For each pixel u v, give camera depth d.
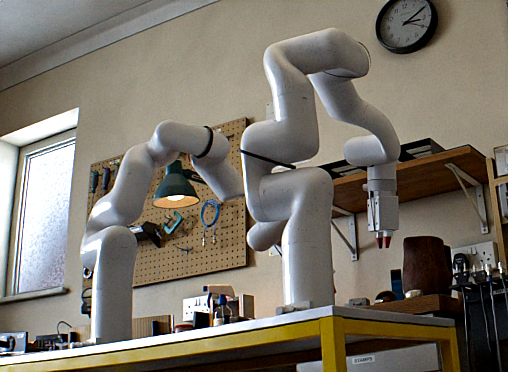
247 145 1.305
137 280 2.626
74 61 3.282
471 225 2.247
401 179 2.128
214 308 2.237
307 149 1.308
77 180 2.979
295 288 1.200
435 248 1.748
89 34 3.229
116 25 3.189
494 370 1.487
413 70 2.533
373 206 1.714
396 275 1.872
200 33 3.003
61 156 3.356
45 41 3.238
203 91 2.873
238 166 2.637
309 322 0.987
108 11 3.102
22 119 3.294
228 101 2.801
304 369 1.588
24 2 2.916
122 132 2.972
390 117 2.498
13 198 3.350
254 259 2.491
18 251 3.229
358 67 1.469
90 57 3.243
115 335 1.409
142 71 3.060
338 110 1.559
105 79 3.141
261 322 1.024
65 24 3.136
